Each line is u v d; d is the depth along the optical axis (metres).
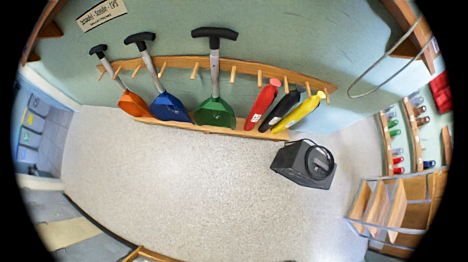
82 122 0.783
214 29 0.250
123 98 0.504
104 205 0.590
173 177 0.753
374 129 1.031
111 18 0.174
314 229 0.670
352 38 0.188
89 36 0.196
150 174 0.740
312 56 0.297
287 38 0.265
